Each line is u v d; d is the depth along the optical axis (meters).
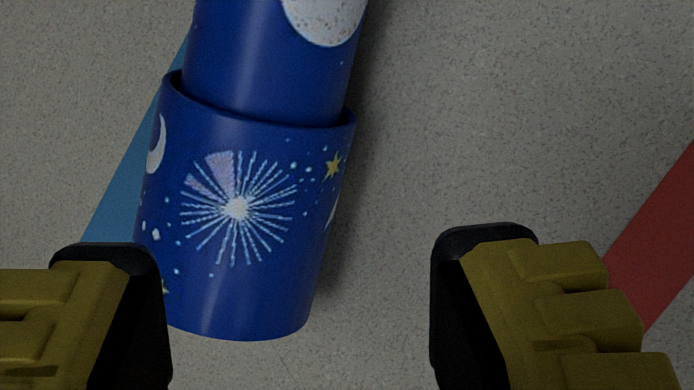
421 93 0.278
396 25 0.278
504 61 0.266
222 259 0.260
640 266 0.260
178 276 0.263
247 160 0.252
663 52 0.247
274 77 0.250
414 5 0.274
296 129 0.252
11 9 0.340
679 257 0.255
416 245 0.288
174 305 0.266
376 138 0.287
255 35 0.247
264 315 0.268
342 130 0.262
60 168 0.344
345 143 0.266
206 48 0.254
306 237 0.267
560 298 0.123
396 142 0.285
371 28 0.281
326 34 0.251
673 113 0.249
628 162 0.256
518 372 0.114
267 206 0.257
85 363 0.118
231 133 0.250
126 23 0.319
